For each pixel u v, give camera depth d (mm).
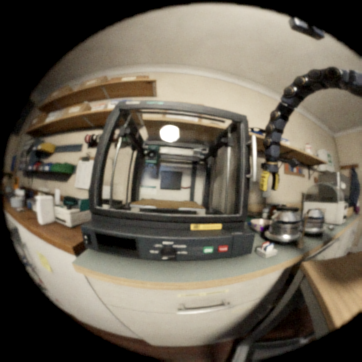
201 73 838
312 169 1170
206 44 451
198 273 187
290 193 1028
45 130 326
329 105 888
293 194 1041
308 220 367
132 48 341
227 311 193
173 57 597
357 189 1087
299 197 1068
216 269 206
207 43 438
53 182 464
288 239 297
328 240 287
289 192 1024
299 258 234
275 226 340
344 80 76
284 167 1012
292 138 1094
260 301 224
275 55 471
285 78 751
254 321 221
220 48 500
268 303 234
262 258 246
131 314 119
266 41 323
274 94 1058
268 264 214
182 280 159
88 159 567
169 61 646
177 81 785
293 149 790
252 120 955
